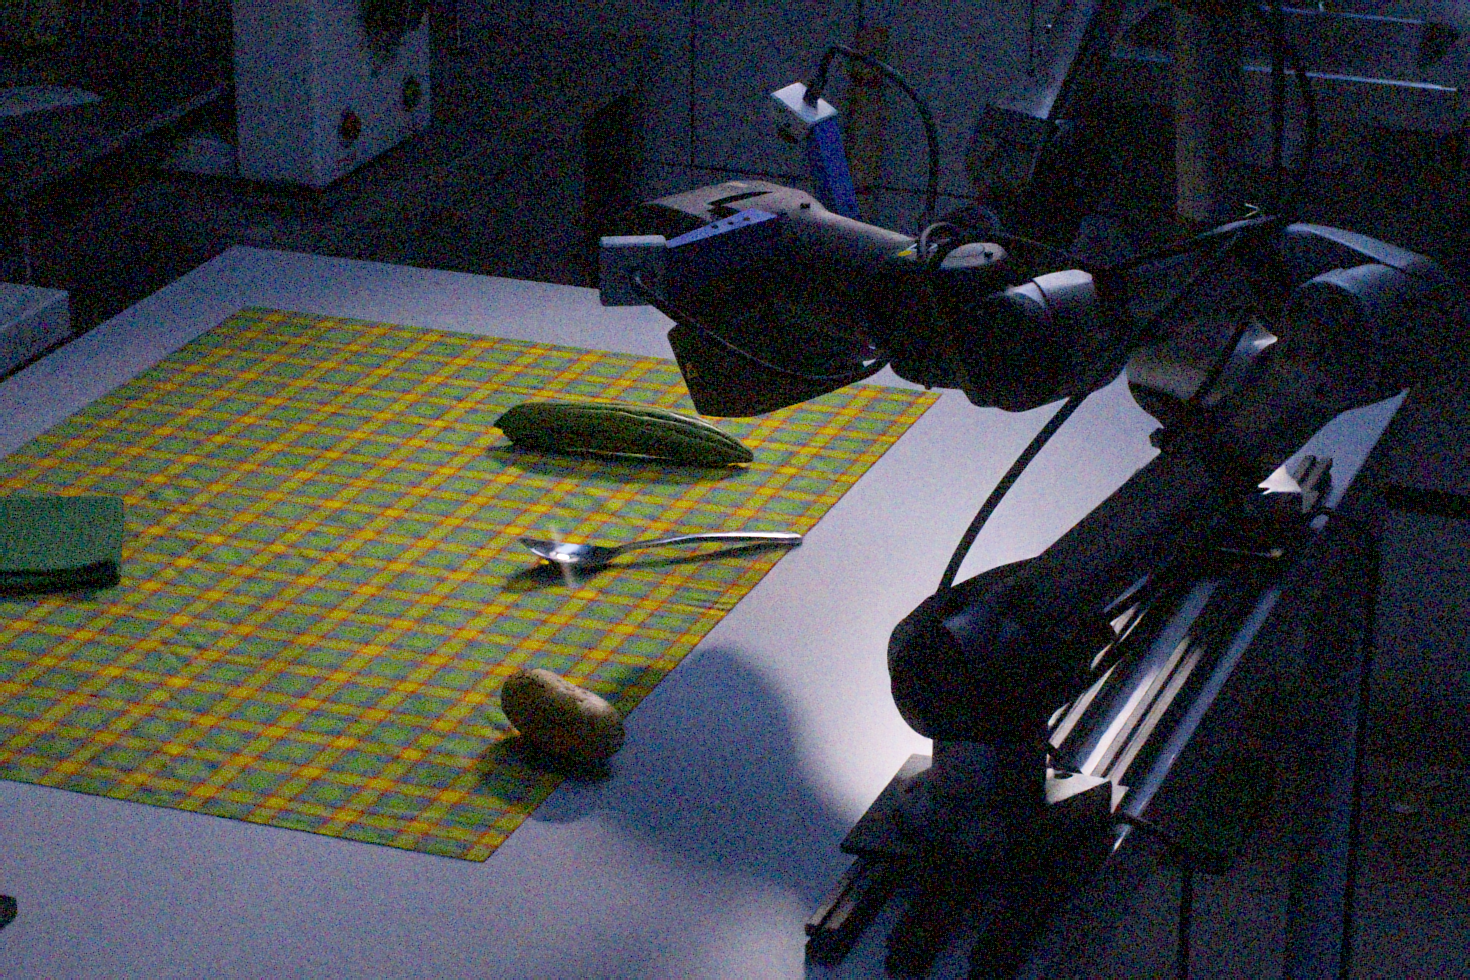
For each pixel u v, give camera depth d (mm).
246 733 2364
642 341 3087
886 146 4360
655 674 2454
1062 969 2130
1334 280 1880
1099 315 2020
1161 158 3876
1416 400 4235
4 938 2108
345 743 2351
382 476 2789
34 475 2785
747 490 2768
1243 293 1957
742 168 4432
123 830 2236
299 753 2337
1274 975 3882
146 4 3835
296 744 2349
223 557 2638
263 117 3711
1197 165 2548
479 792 2287
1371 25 4014
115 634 2509
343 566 2624
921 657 2124
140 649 2486
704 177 4453
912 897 2163
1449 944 3948
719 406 2563
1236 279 1952
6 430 2877
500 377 2998
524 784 2298
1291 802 4265
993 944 2074
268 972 2073
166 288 3208
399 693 2423
